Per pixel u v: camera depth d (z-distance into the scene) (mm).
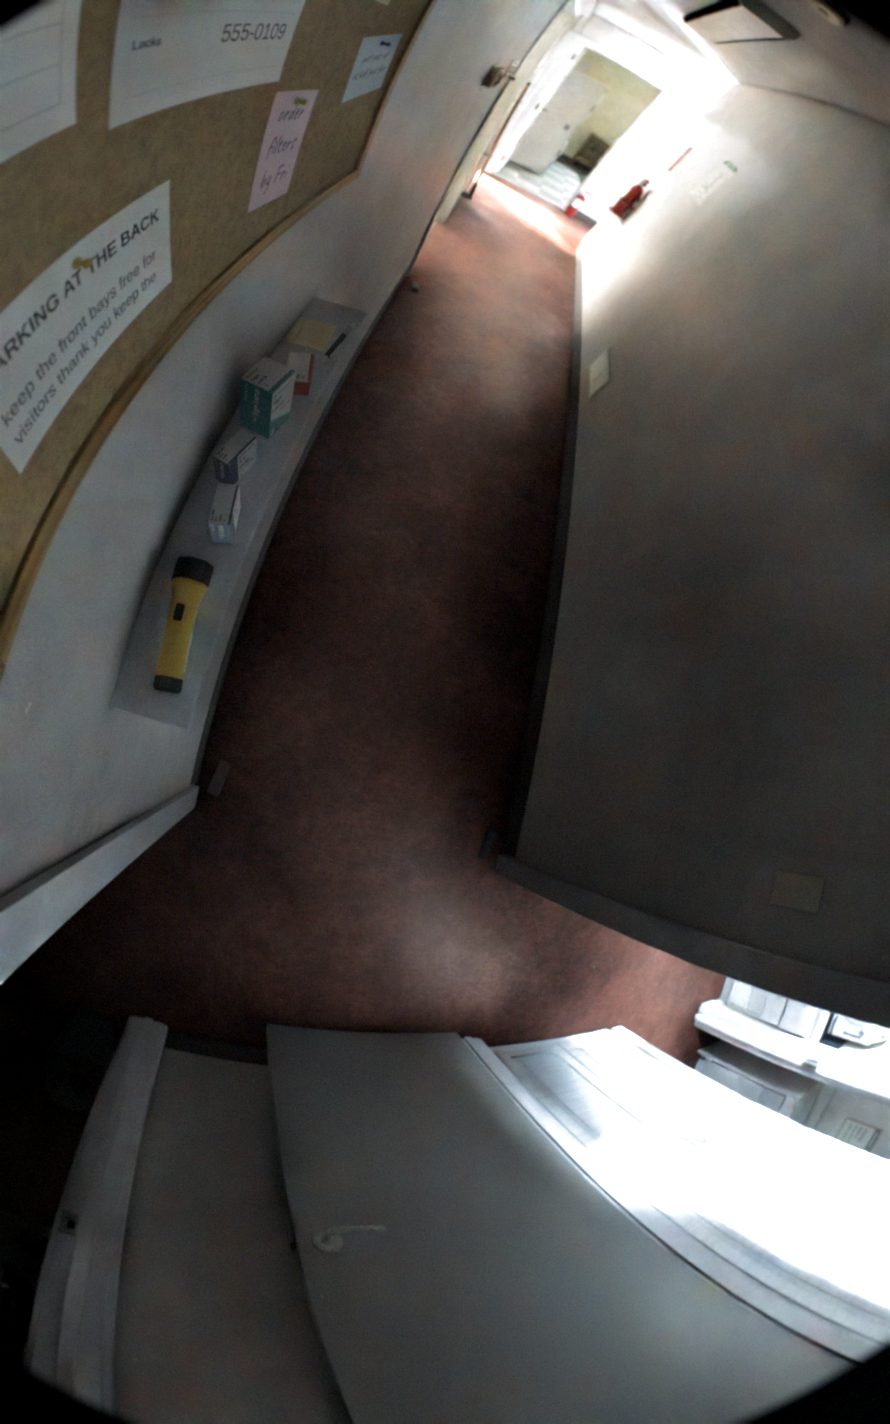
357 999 1445
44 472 203
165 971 1209
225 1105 902
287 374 503
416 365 1865
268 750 1460
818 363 717
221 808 1377
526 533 1953
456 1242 467
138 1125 641
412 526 1749
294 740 1496
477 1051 1459
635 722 1255
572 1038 1731
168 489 464
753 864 762
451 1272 373
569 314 2416
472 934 1643
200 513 550
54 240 90
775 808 755
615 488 1628
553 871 1400
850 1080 987
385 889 1545
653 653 1252
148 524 445
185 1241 344
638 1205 573
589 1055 1537
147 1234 316
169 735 862
